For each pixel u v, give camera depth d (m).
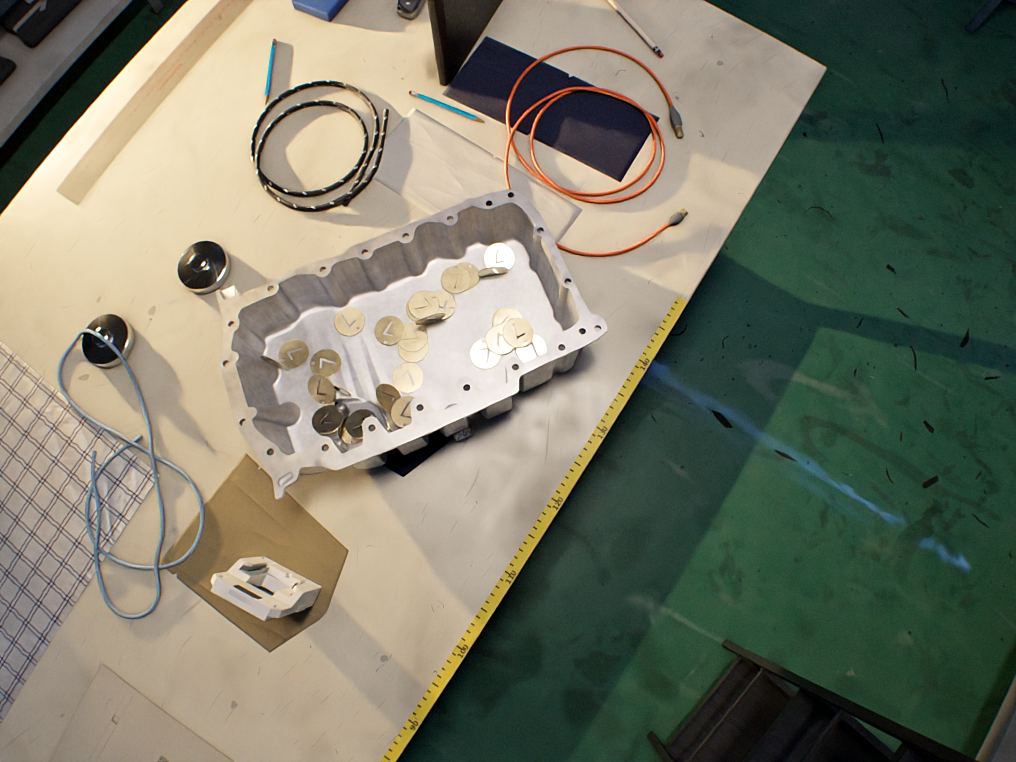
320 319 0.788
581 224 0.829
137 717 0.694
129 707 0.697
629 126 0.860
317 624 0.722
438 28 0.764
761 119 0.866
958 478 1.599
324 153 0.853
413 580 0.734
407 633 0.721
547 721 1.478
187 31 0.904
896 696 1.482
